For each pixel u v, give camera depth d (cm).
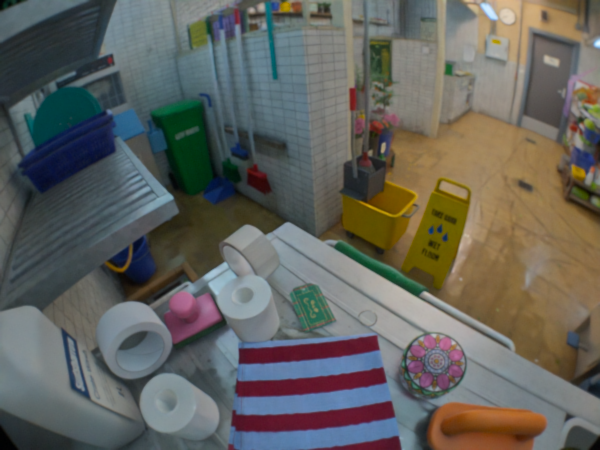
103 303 88.8
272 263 40.3
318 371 30.2
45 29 19.1
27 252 30.5
